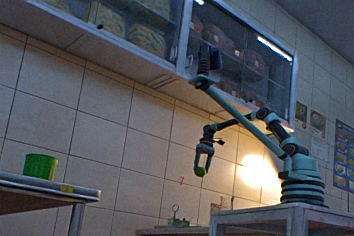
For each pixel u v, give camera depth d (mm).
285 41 3368
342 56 4045
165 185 2380
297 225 1035
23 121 1841
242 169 2869
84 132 2046
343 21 3491
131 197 2211
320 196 1284
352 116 4109
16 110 1824
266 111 1501
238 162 2844
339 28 3593
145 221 2263
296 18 3497
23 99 1849
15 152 1807
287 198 1297
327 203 3641
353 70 4203
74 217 1010
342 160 3890
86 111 2063
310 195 1269
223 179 2726
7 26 1819
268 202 3046
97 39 1877
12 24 1810
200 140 1744
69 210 1961
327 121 3751
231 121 1650
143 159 2285
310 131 3526
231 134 2816
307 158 1320
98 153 2092
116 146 2169
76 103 2028
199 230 1819
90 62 2096
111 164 2140
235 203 2791
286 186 1318
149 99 2346
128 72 2189
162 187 2363
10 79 1816
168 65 2130
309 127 3521
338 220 1131
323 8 3340
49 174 1036
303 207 1054
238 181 2829
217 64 1193
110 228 2108
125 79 2242
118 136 2183
